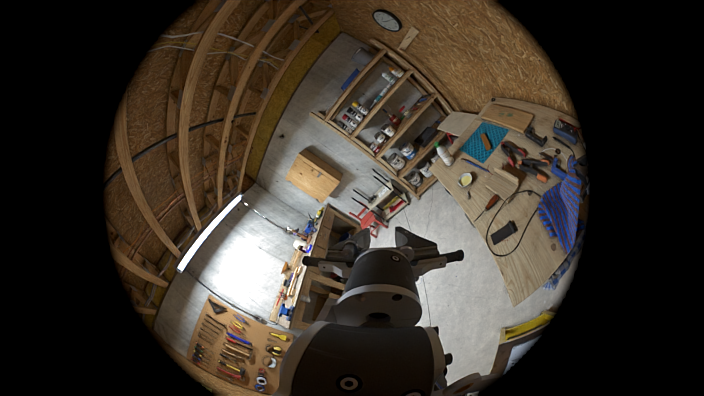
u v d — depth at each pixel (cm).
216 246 124.9
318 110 166.7
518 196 23.5
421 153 149.5
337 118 171.0
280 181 234.8
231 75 59.6
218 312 69.3
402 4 24.0
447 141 157.7
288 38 86.5
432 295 86.8
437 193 158.5
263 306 115.3
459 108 97.1
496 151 38.6
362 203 220.5
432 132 141.1
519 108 23.8
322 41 113.3
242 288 114.8
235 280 115.6
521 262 13.8
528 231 15.6
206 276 89.7
